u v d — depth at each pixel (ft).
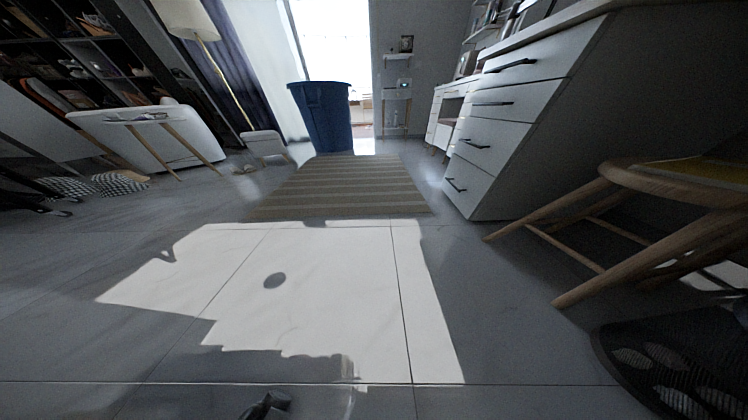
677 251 0.960
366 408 1.046
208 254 2.225
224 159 6.608
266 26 6.000
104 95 7.037
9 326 1.534
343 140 6.785
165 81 6.492
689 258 1.278
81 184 4.044
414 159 5.705
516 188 1.999
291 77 7.125
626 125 1.423
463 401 1.057
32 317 1.597
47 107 6.871
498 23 4.481
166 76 6.529
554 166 1.751
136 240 2.524
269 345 1.343
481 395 1.076
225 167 5.658
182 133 4.910
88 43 5.674
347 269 1.944
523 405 1.035
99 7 4.976
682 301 1.521
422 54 6.536
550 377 1.135
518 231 2.405
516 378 1.136
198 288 1.800
